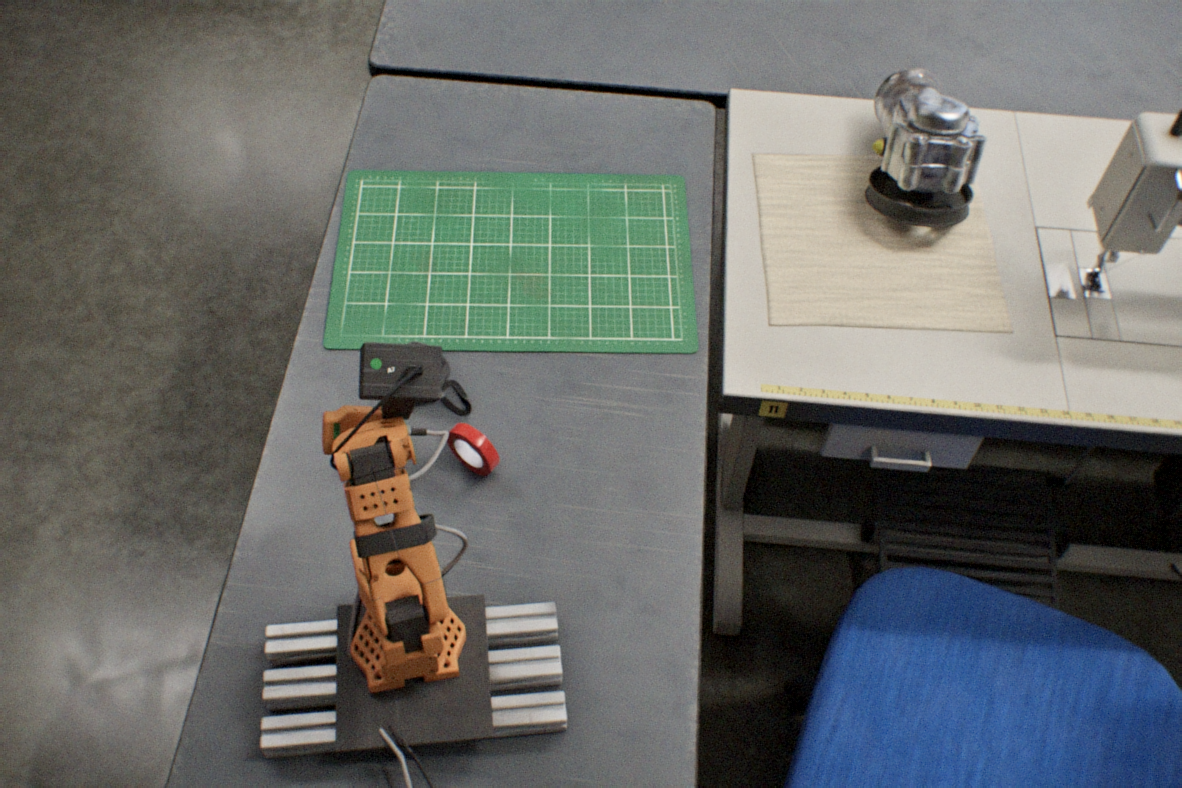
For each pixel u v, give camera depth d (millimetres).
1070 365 1402
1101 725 1455
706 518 2137
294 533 1267
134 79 2773
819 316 1433
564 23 1774
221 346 2330
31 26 2872
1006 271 1485
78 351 2313
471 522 1281
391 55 1721
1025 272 1485
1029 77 1732
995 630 1521
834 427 1406
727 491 2043
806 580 2071
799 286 1459
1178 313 1453
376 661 1132
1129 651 1506
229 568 1243
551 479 1315
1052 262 1495
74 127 2674
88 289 2404
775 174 1571
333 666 1150
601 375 1399
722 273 1502
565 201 1558
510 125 1643
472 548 1263
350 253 1496
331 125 2701
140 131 2673
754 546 2107
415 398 989
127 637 1975
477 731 1111
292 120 2707
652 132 1642
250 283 2425
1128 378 1393
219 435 2210
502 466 1323
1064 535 2027
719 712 1929
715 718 1923
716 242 2526
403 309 1446
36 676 1932
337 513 1282
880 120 1581
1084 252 1507
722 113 2761
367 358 980
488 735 1109
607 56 1733
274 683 1144
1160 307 1458
